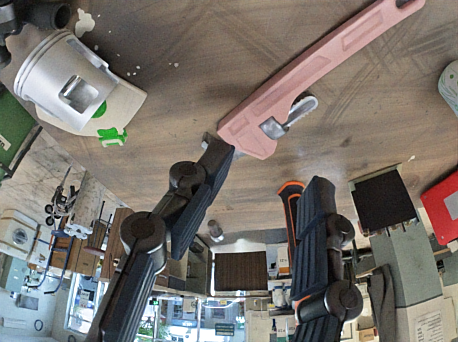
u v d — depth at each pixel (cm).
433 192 29.2
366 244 388.2
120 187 34.8
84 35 13.3
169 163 28.8
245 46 15.0
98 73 12.4
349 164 27.5
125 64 16.2
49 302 516.8
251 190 34.3
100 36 13.6
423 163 25.8
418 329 79.1
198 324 462.5
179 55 15.8
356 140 23.3
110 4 11.4
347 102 18.8
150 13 12.5
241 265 339.0
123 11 12.1
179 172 8.2
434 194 29.0
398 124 20.1
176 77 17.7
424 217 270.2
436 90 14.8
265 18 12.8
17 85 9.7
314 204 8.7
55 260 228.8
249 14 12.7
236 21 13.2
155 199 38.0
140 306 5.4
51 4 8.5
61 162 165.7
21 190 218.8
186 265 241.4
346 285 5.6
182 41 14.7
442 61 11.9
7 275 375.2
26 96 11.3
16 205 268.4
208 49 15.4
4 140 83.8
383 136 22.2
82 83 16.2
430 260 101.6
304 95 17.0
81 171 177.8
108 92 13.1
